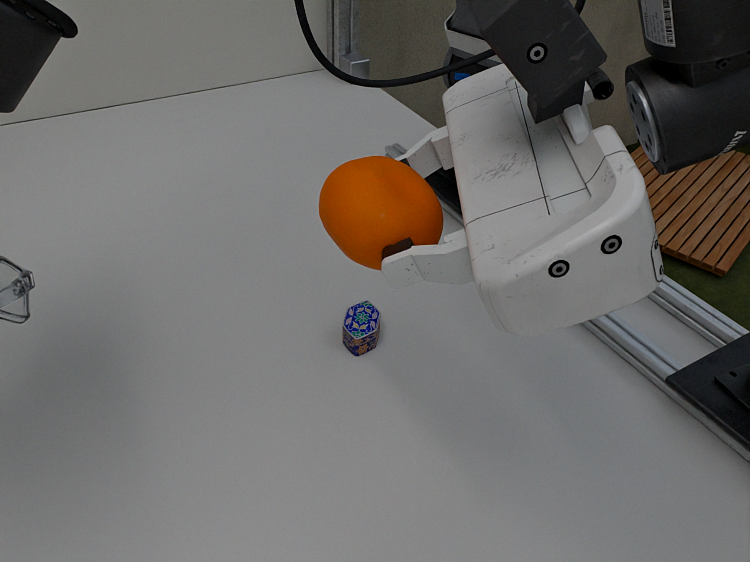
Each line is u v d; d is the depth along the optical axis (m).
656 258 0.247
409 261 0.295
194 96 0.939
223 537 0.407
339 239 0.317
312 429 0.475
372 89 0.985
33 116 0.856
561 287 0.240
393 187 0.318
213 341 0.544
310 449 0.461
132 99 0.910
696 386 0.488
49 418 0.476
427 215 0.319
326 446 0.464
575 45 0.245
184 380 0.509
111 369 0.515
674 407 0.505
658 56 0.268
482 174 0.297
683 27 0.248
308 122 0.886
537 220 0.254
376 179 0.314
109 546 0.401
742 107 0.267
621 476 0.453
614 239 0.230
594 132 0.262
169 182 0.746
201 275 0.613
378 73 1.669
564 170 0.275
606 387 0.519
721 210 2.010
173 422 0.476
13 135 0.821
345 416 0.486
